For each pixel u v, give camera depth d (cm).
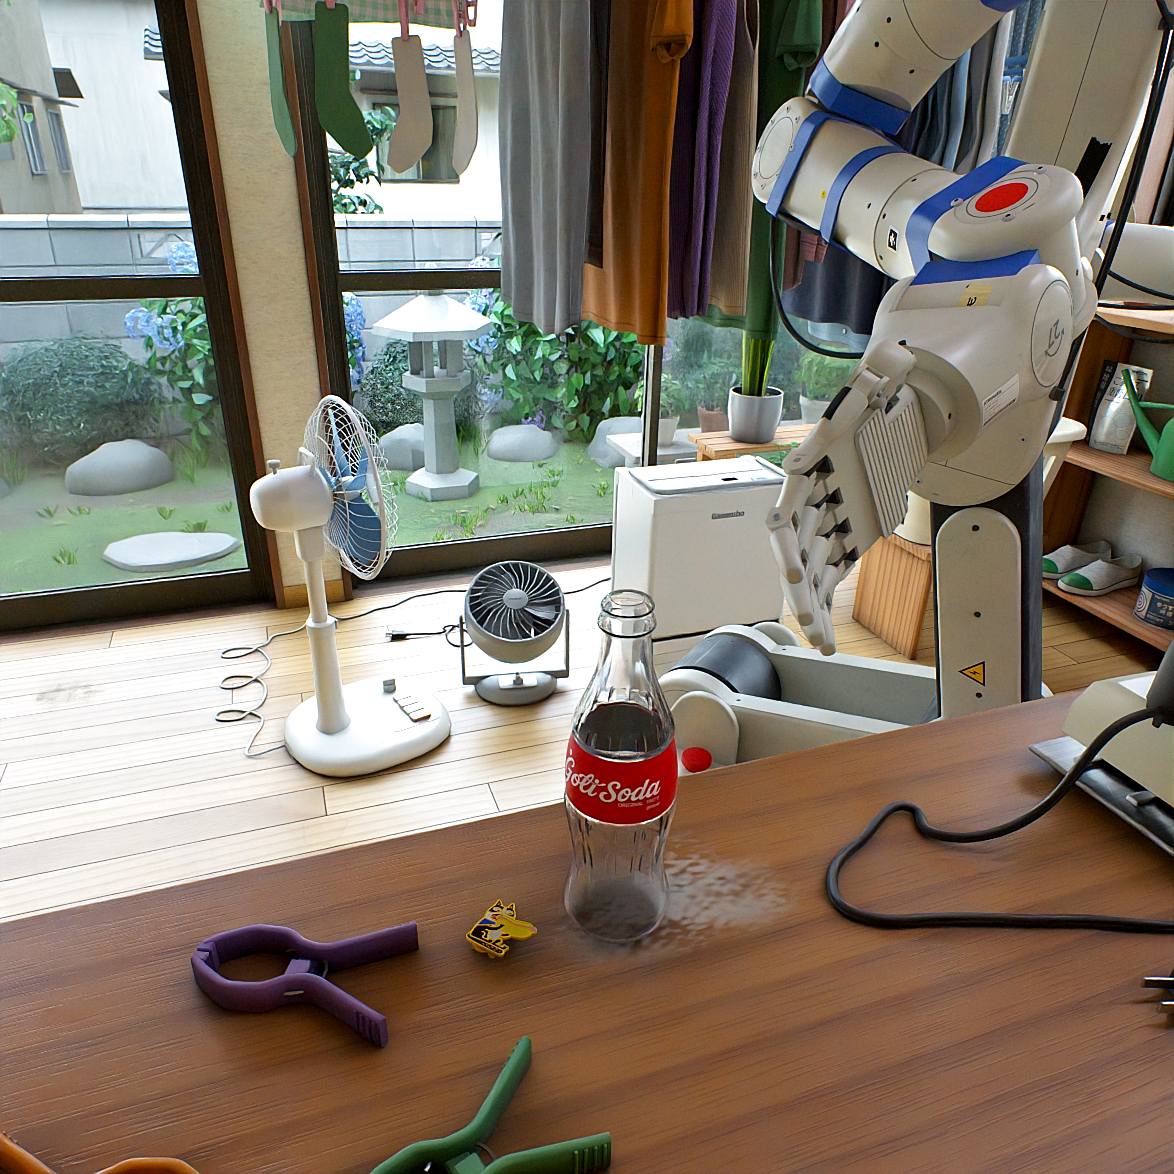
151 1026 37.6
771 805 51.4
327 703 175.5
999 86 149.7
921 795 52.5
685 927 43.0
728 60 134.4
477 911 43.7
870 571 227.4
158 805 163.6
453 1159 32.0
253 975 40.0
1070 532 254.6
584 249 141.5
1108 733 46.2
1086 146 77.5
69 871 148.0
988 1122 34.4
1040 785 53.5
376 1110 34.4
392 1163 31.0
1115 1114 34.8
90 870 148.3
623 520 190.4
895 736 58.0
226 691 199.4
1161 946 42.4
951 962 41.4
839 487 45.1
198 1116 34.1
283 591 234.8
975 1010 39.0
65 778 170.3
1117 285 99.2
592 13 136.8
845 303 175.0
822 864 47.1
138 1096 34.8
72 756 176.7
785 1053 36.9
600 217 146.7
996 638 96.2
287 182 195.9
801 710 111.8
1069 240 52.5
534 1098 35.0
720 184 153.9
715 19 132.1
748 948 41.9
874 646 223.5
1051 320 49.7
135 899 44.1
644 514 178.7
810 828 49.7
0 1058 36.1
